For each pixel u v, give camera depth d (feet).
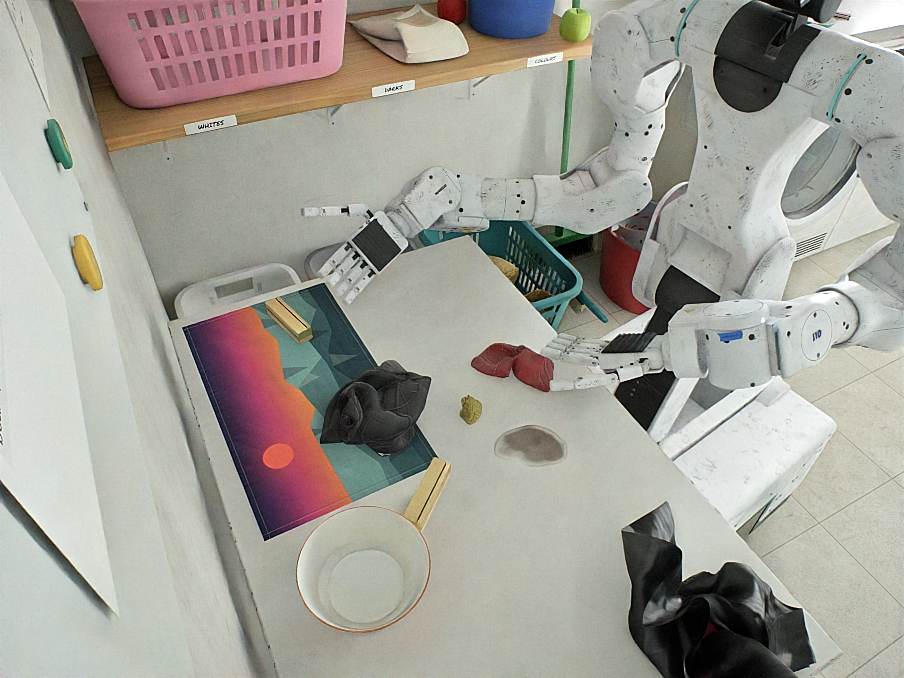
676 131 7.188
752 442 4.622
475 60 4.900
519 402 3.253
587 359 2.990
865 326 2.920
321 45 4.413
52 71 2.474
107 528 0.717
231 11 5.134
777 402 4.893
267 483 2.881
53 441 0.590
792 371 2.638
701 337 2.900
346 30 5.296
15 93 1.114
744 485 4.365
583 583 2.590
